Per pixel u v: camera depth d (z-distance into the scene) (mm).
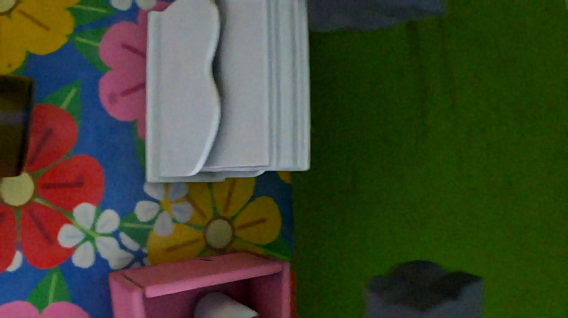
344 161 411
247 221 355
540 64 187
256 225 360
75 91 262
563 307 231
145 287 267
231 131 223
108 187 295
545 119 203
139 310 267
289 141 204
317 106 420
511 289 274
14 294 285
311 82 415
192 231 335
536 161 223
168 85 264
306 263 518
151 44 268
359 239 425
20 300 289
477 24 219
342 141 405
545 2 155
